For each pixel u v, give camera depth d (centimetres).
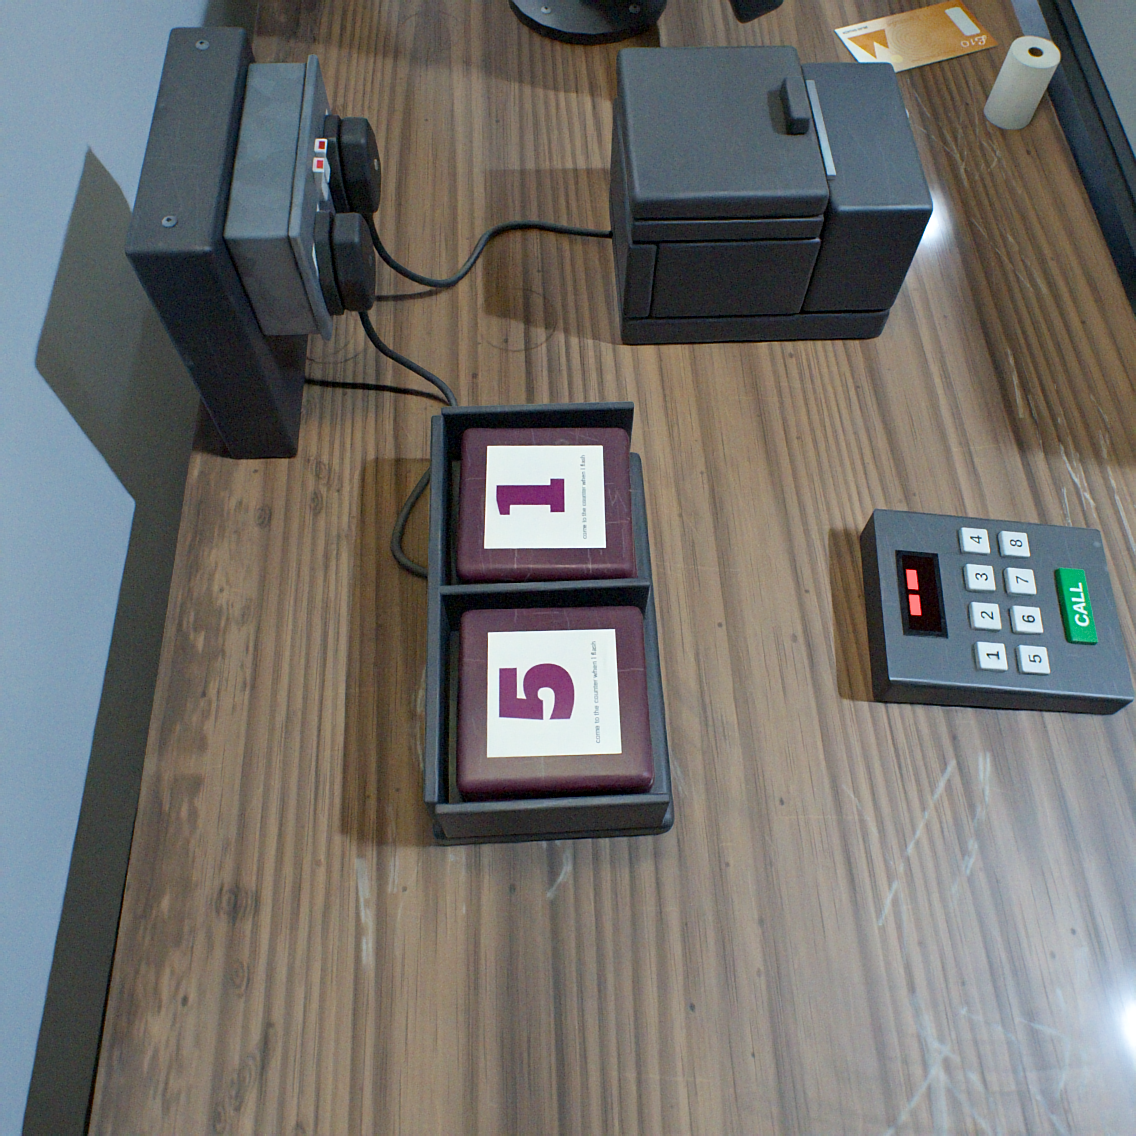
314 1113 50.0
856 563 65.1
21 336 59.7
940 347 73.5
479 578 56.6
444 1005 52.4
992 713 60.7
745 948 54.2
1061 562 62.6
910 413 70.7
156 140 54.1
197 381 59.7
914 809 57.9
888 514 63.0
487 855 56.0
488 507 58.1
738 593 63.9
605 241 77.4
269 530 65.0
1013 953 54.4
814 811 57.7
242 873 55.2
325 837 56.2
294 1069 50.9
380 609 62.7
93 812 67.4
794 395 71.2
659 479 67.6
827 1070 51.6
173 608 62.3
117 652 71.7
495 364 71.7
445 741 54.2
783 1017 52.6
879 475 68.3
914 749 59.5
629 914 54.8
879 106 66.7
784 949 54.2
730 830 57.0
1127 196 108.6
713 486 67.5
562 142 82.3
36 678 60.4
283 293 56.4
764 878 55.9
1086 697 58.7
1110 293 76.4
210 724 59.0
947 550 62.2
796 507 66.9
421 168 80.4
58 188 64.8
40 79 62.8
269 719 59.2
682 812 57.4
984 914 55.3
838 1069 51.6
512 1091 50.7
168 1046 51.2
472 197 79.1
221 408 62.2
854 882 55.9
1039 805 58.2
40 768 60.6
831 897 55.5
